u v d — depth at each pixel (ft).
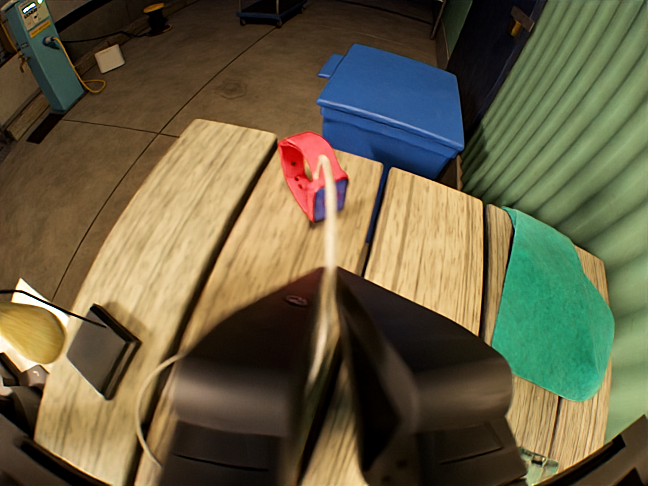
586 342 0.649
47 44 3.146
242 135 0.960
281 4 6.996
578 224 1.193
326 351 0.660
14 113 5.017
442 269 0.790
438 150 1.992
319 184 0.637
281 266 0.749
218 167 0.883
